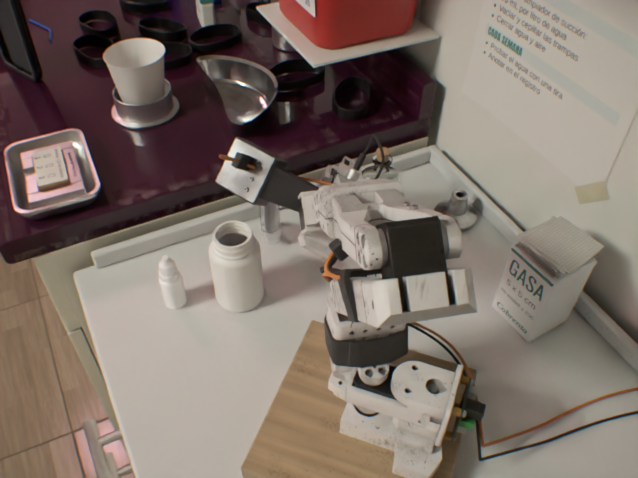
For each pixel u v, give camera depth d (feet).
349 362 1.448
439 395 1.416
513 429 1.687
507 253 2.166
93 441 1.772
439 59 2.373
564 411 1.729
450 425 1.625
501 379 1.800
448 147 2.513
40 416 4.647
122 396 1.724
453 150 2.488
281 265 2.096
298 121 2.414
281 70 2.636
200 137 2.324
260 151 1.577
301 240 1.722
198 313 1.942
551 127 1.945
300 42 2.230
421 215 1.140
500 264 2.127
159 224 2.161
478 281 2.069
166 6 3.056
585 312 1.948
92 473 4.346
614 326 1.866
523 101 2.023
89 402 4.752
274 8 2.425
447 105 2.424
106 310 1.938
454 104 2.380
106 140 2.298
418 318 0.992
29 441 4.496
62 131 2.224
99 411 4.701
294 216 2.269
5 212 2.007
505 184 2.255
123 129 2.350
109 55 2.283
